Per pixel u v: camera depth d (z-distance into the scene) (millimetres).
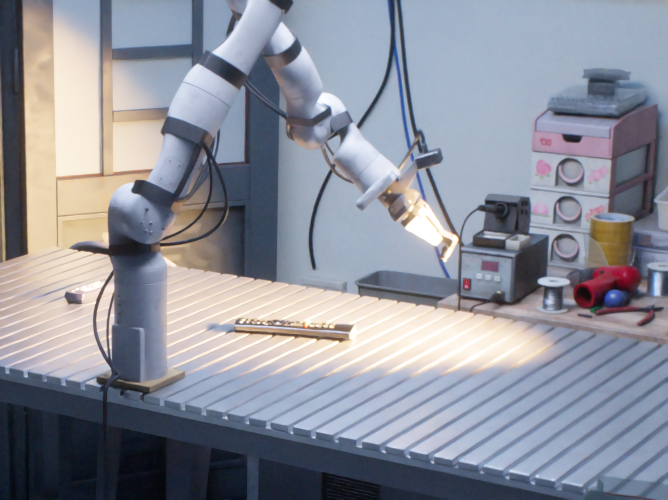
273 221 4740
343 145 3373
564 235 4209
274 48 3257
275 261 4773
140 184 3151
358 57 4712
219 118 3158
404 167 4714
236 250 4748
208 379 3292
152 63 4537
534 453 2940
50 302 3808
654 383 3250
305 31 4780
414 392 3231
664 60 4266
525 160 4521
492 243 3933
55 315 3699
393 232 4778
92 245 4246
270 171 4698
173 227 4667
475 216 4635
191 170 3145
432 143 4653
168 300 3800
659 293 3963
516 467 2856
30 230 4515
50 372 3348
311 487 4197
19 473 4758
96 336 3295
